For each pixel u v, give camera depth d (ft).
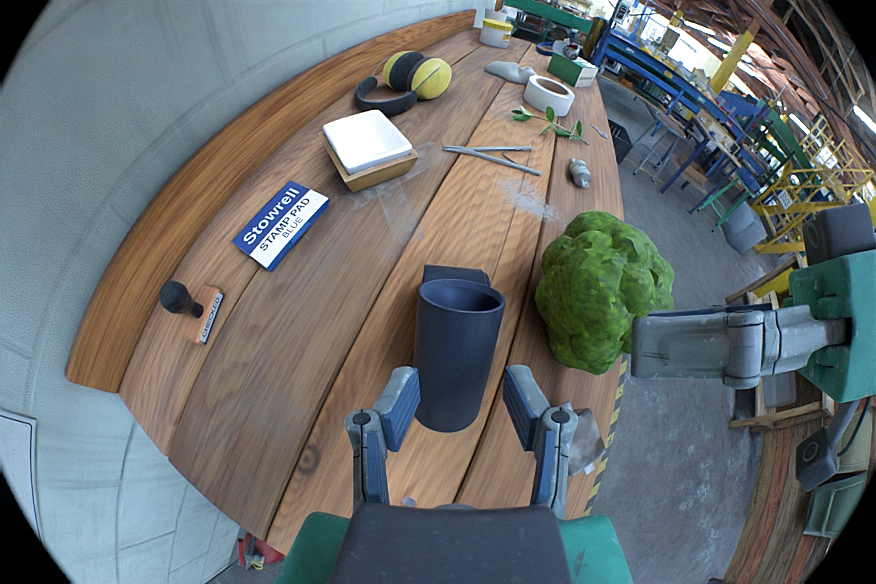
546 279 0.738
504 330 0.860
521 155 1.291
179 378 0.627
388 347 0.796
